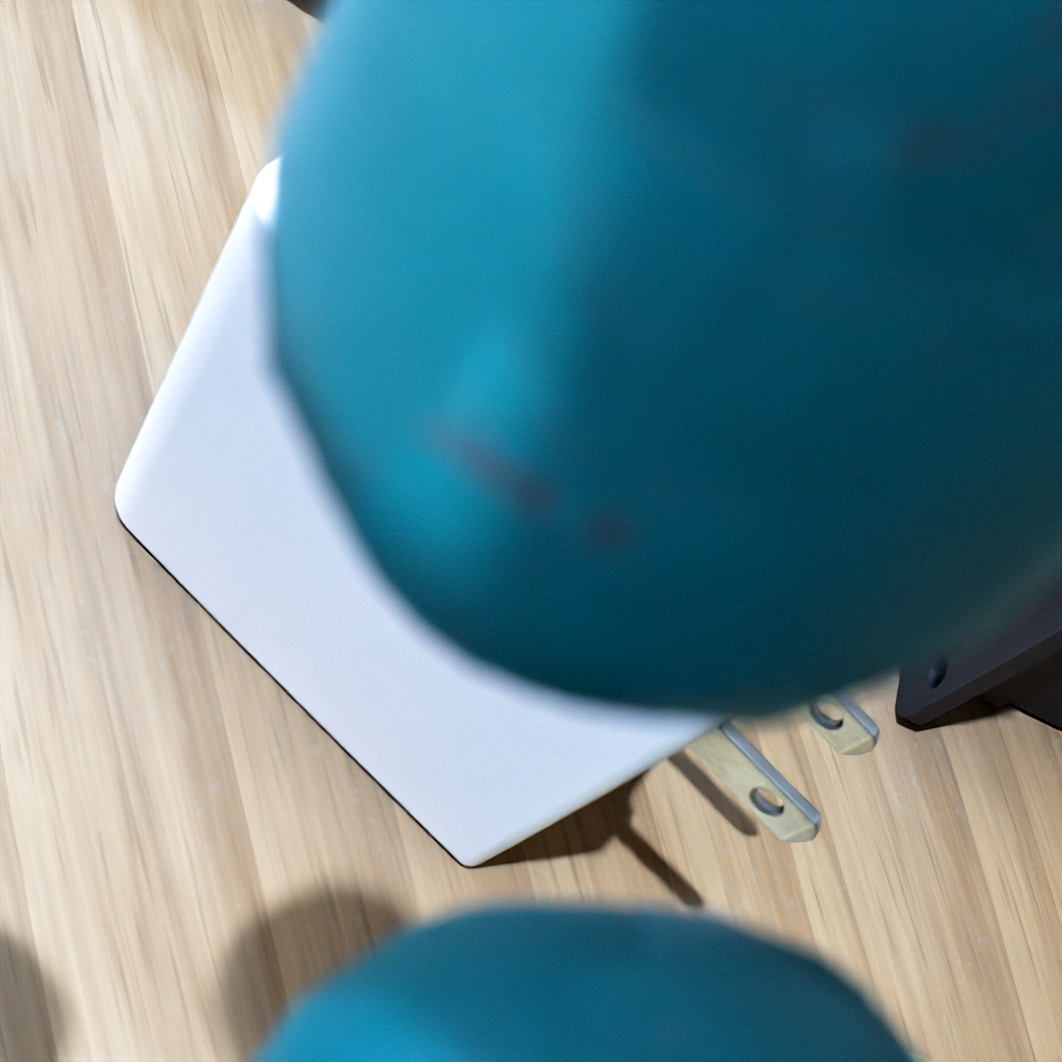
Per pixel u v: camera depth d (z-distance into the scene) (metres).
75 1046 0.156
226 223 0.211
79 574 0.182
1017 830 0.201
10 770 0.168
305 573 0.162
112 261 0.203
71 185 0.207
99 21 0.222
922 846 0.195
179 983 0.162
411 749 0.168
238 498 0.163
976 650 0.190
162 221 0.208
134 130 0.214
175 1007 0.161
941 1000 0.185
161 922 0.165
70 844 0.166
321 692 0.175
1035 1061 0.184
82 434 0.190
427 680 0.158
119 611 0.181
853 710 0.150
